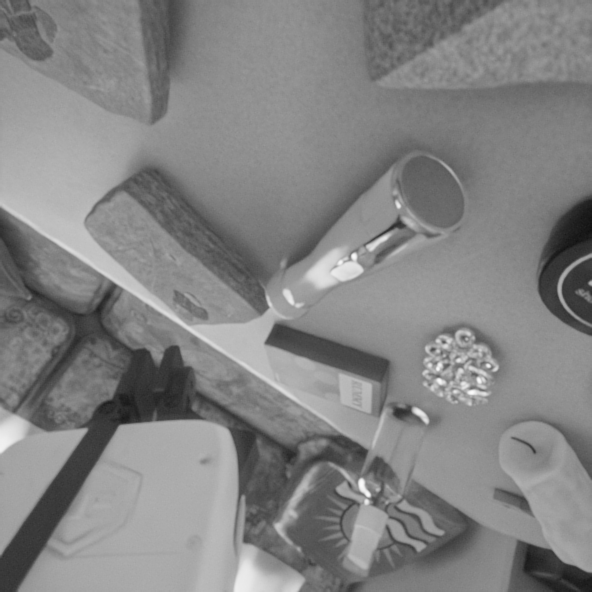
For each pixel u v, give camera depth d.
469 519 1.343
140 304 1.134
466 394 0.355
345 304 0.344
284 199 0.285
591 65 0.142
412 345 0.350
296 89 0.225
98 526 0.184
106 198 0.313
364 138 0.231
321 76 0.215
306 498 1.243
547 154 0.201
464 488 0.524
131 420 0.263
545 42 0.142
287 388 0.505
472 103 0.197
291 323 0.396
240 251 0.345
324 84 0.217
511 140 0.203
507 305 0.279
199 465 0.203
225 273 0.328
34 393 1.321
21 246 1.145
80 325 1.560
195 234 0.319
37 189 0.392
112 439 0.218
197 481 0.197
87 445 0.214
